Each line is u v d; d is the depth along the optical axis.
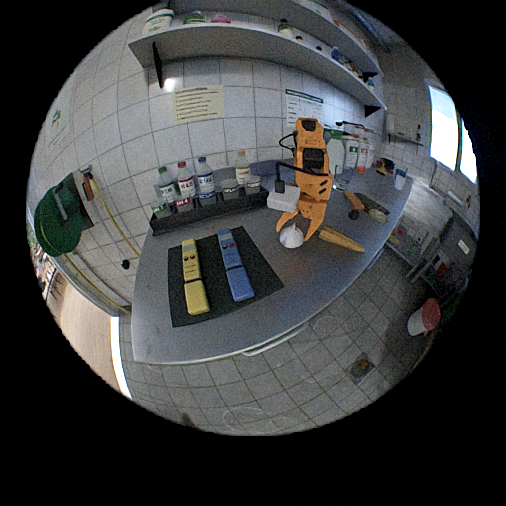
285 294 0.188
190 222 0.361
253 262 0.245
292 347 0.574
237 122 0.506
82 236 0.341
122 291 0.622
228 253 0.240
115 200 0.412
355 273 0.195
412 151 0.733
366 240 0.260
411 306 0.421
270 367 0.460
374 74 0.423
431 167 0.526
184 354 0.098
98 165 0.303
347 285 0.180
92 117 0.182
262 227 0.339
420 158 0.651
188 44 0.176
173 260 0.247
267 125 0.563
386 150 1.097
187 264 0.217
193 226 0.354
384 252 1.091
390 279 0.789
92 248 0.401
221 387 0.309
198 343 0.118
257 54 0.316
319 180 0.196
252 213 0.395
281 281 0.207
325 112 0.634
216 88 0.391
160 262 0.244
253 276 0.219
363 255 0.226
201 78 0.345
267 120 0.549
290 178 0.638
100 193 0.326
